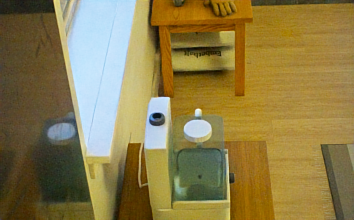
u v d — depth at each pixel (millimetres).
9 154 665
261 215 1716
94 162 1408
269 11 3684
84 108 1536
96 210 1522
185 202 1607
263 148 1926
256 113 2956
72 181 956
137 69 2412
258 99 3038
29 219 731
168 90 3058
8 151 662
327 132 2824
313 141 2782
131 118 2205
